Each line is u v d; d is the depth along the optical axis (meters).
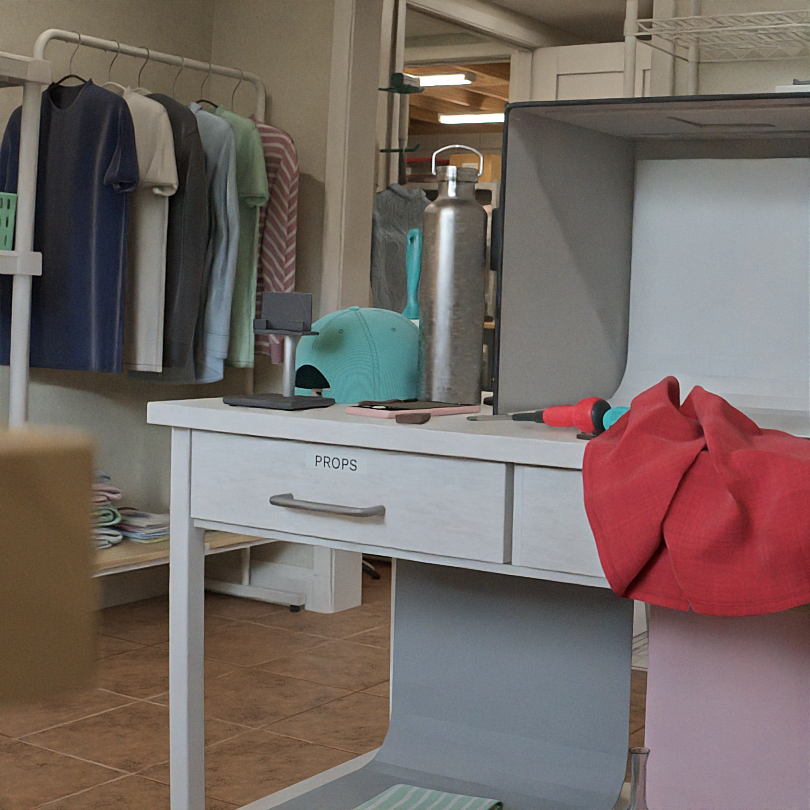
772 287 1.718
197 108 3.429
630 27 2.939
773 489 1.198
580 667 1.722
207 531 3.477
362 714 2.800
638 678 3.190
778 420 1.553
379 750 1.807
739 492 1.201
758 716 1.623
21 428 0.178
